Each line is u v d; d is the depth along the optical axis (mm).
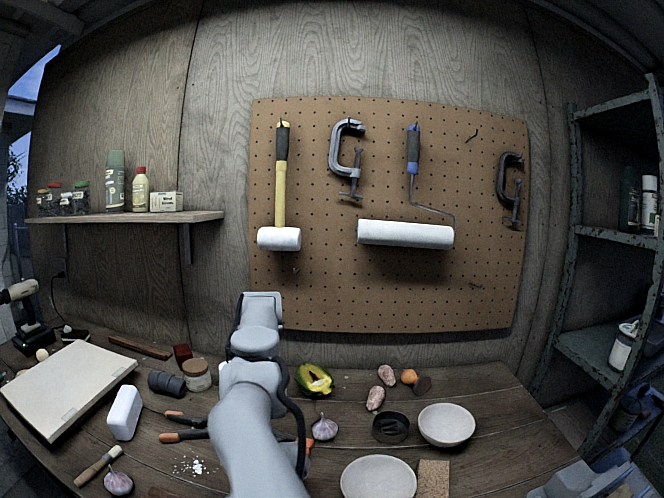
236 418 116
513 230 656
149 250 761
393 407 586
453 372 715
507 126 612
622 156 593
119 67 669
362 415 563
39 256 823
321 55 642
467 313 700
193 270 759
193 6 624
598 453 381
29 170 761
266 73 659
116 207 658
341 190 672
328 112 643
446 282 690
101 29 636
